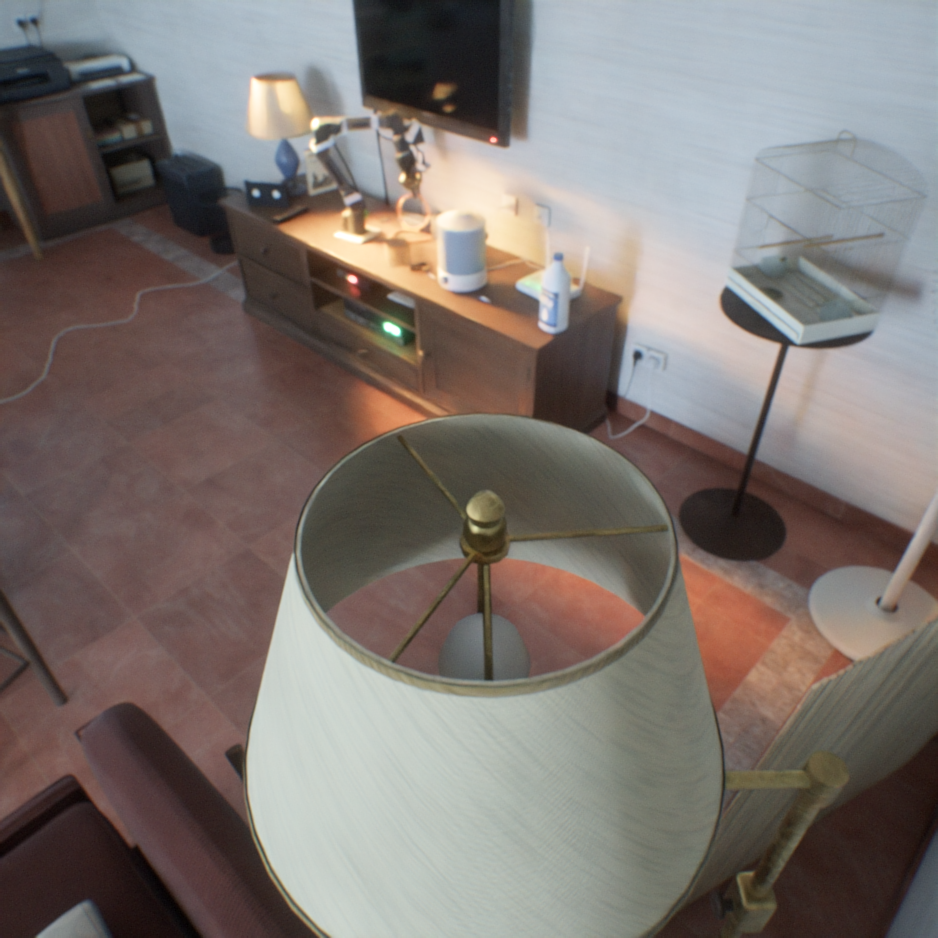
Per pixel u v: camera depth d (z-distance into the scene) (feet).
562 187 8.889
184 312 12.049
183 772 4.160
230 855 3.790
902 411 7.376
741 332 8.178
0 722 6.568
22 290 12.648
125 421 9.862
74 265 13.352
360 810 1.251
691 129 7.477
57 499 8.731
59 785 4.664
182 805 3.977
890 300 6.955
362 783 1.227
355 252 9.563
